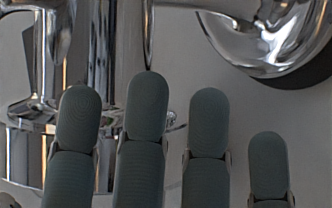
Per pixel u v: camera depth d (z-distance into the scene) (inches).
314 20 16.86
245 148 20.11
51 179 11.83
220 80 20.63
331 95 17.86
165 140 12.40
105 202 25.17
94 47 15.55
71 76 15.68
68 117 12.03
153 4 16.22
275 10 17.41
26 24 28.14
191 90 21.54
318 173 18.32
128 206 11.87
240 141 20.23
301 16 17.08
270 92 19.29
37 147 15.32
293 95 18.73
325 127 18.06
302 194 18.75
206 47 20.95
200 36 21.09
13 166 15.68
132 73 15.91
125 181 12.02
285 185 11.43
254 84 19.69
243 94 20.01
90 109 12.06
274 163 11.38
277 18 17.50
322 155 18.19
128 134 12.30
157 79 12.31
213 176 11.86
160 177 12.15
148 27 16.09
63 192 11.69
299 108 18.62
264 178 11.39
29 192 28.92
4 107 17.01
